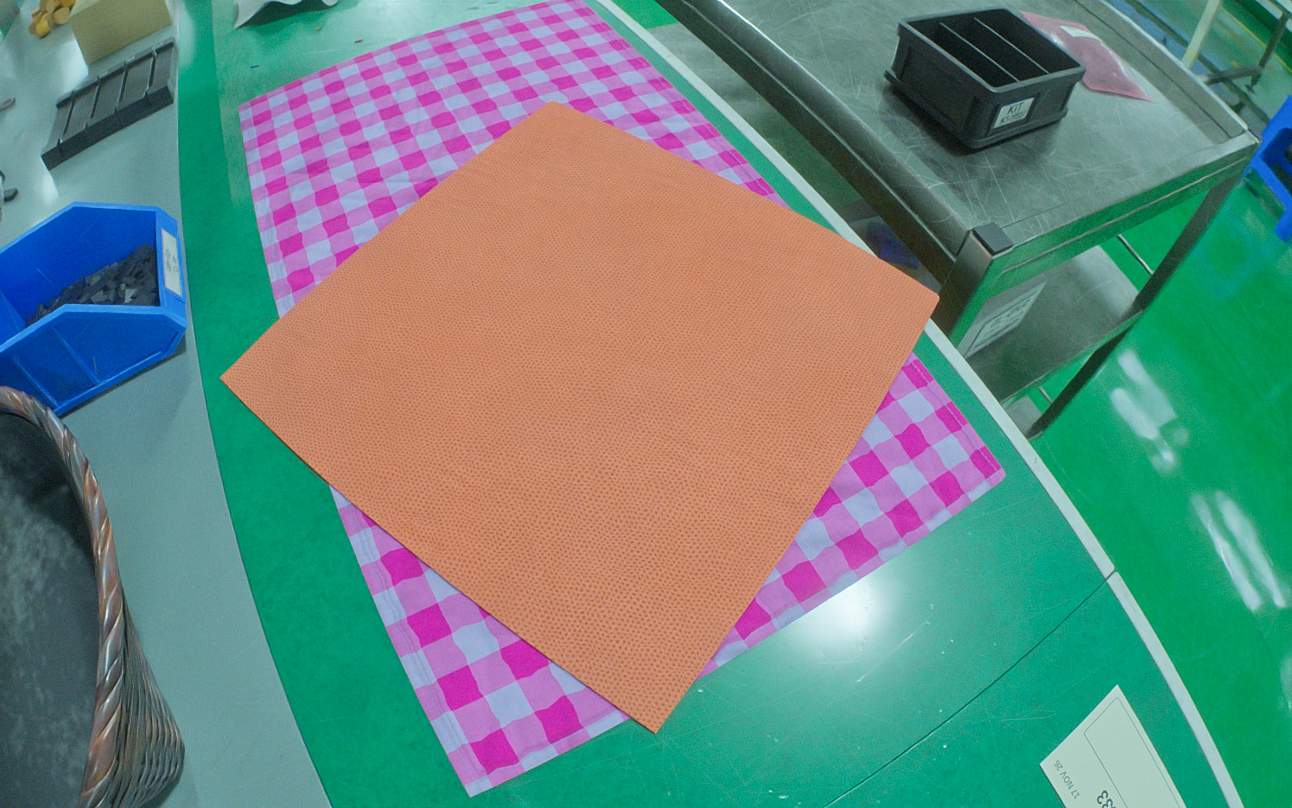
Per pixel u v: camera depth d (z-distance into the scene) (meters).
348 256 0.419
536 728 0.287
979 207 0.464
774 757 0.283
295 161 0.467
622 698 0.294
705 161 0.469
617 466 0.351
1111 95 0.581
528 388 0.373
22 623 0.276
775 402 0.372
